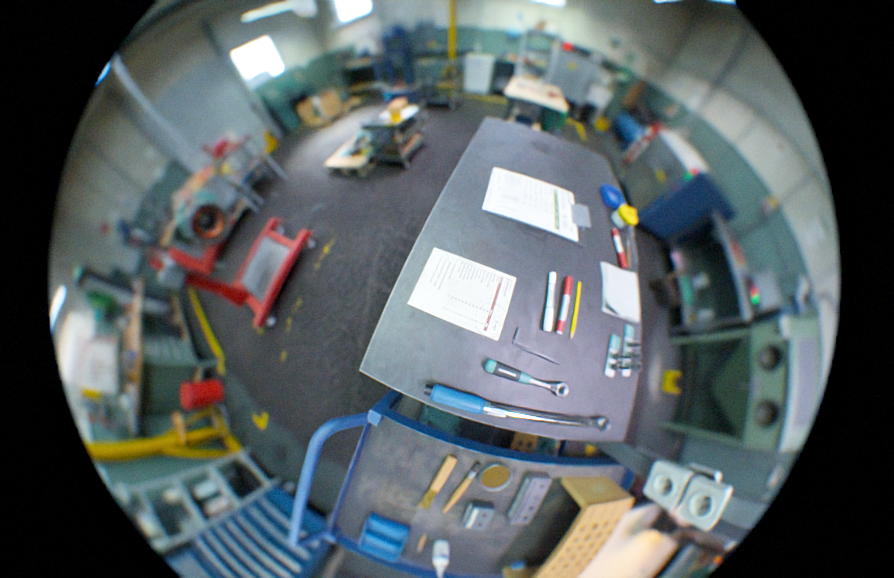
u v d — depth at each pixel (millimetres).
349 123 2490
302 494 129
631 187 1422
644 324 1034
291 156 2242
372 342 320
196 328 1095
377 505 211
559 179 482
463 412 269
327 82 3116
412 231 1421
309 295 1243
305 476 146
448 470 244
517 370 278
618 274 348
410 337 323
